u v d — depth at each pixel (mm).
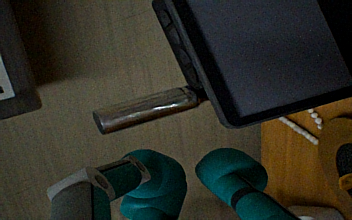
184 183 295
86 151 608
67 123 578
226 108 389
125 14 527
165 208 284
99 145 609
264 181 293
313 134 553
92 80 558
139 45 552
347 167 509
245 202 261
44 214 642
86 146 604
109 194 212
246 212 257
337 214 562
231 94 391
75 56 535
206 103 626
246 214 257
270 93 389
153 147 638
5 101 487
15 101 491
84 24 519
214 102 391
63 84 549
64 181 211
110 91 573
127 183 239
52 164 603
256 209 254
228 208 747
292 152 603
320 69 385
